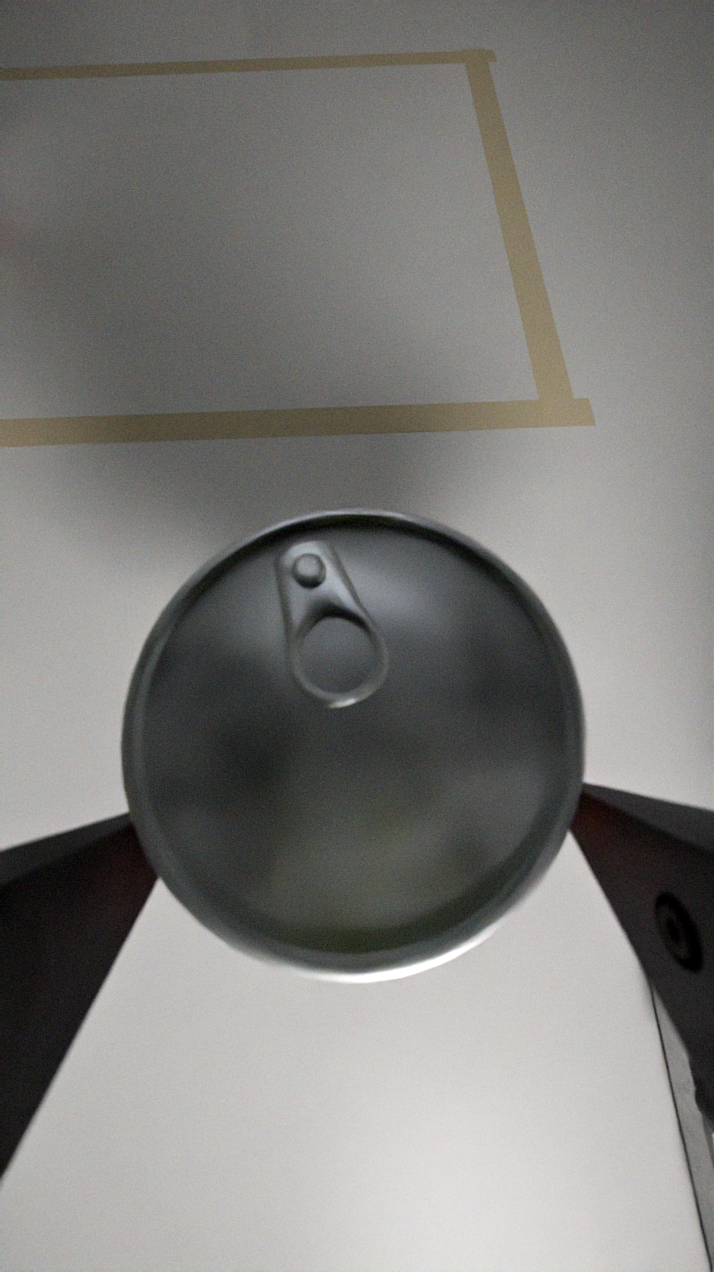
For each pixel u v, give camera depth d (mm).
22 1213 138
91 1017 154
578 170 314
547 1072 148
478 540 215
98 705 190
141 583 209
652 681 192
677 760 181
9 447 236
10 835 173
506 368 252
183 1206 138
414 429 238
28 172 319
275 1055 150
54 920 57
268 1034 152
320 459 232
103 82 359
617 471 228
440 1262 133
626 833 64
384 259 284
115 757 183
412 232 293
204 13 396
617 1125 143
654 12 390
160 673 85
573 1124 143
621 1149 141
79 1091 147
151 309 271
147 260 286
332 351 258
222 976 157
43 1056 54
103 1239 135
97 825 75
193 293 275
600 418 240
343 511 93
